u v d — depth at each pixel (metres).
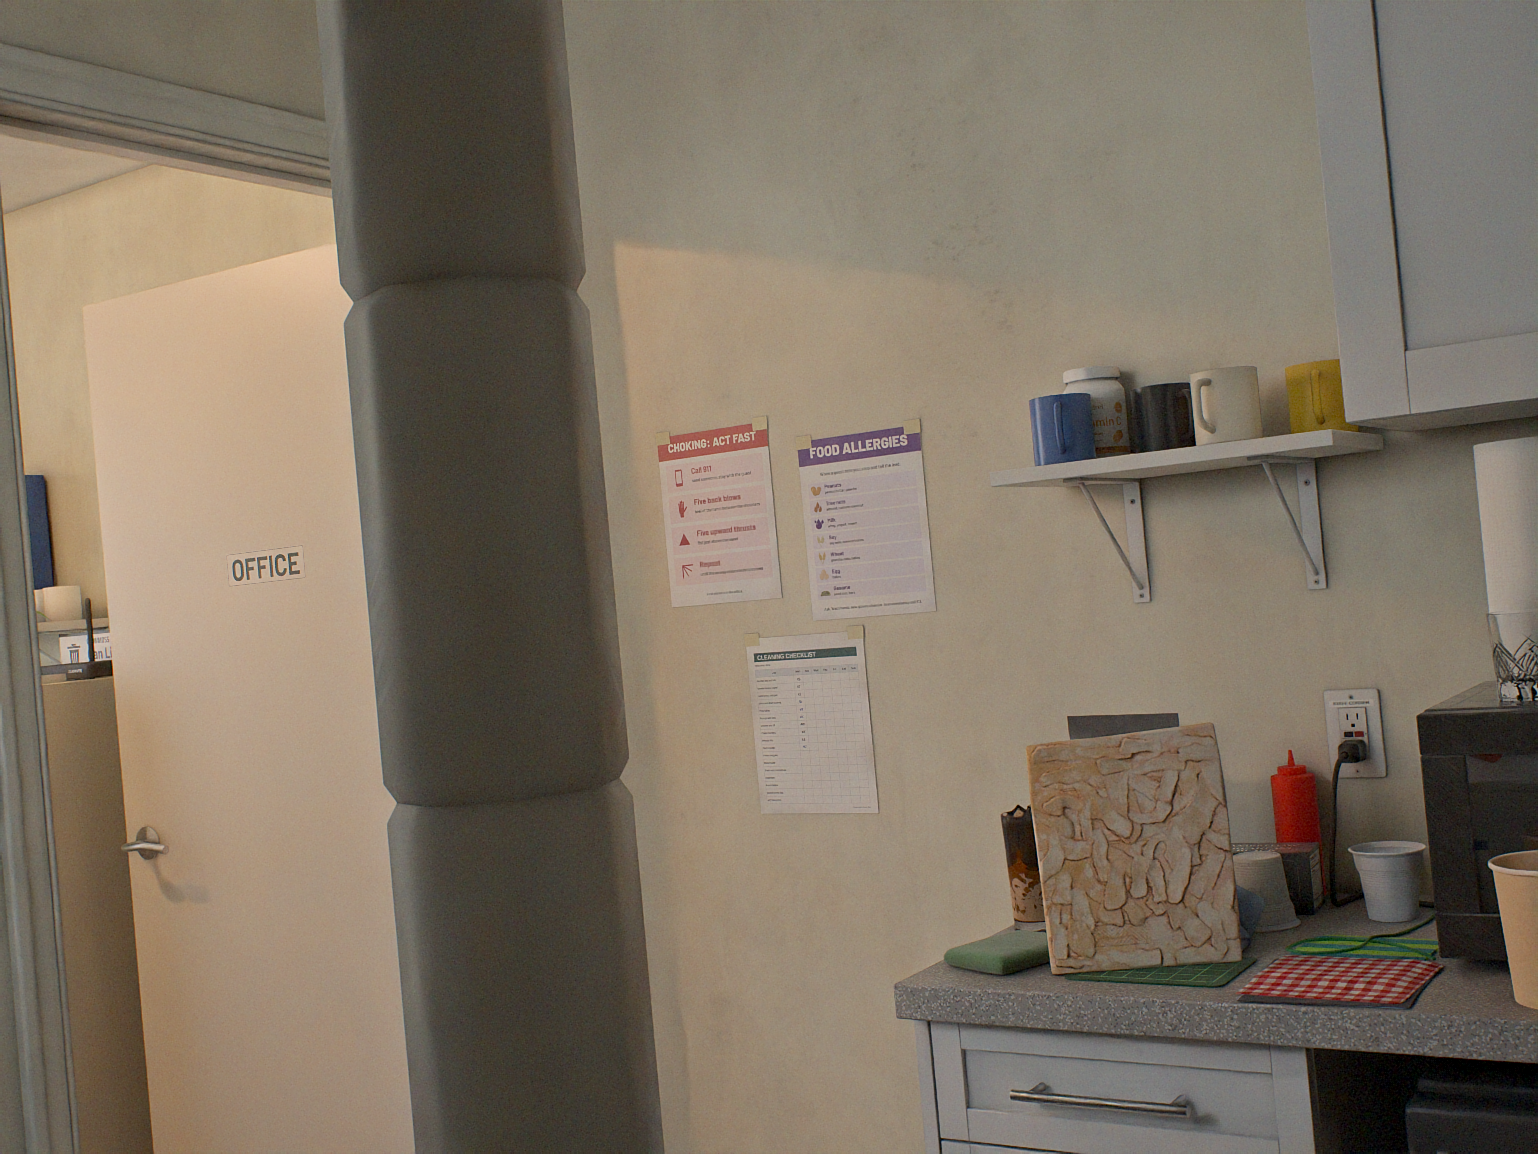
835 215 2.593
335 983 3.009
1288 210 2.219
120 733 3.286
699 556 2.753
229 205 3.701
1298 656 2.233
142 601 3.241
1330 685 2.212
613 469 2.845
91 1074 3.301
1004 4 2.428
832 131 2.590
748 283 2.684
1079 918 1.888
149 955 3.264
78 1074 3.278
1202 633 2.303
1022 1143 1.889
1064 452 2.218
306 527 3.008
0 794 1.986
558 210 0.169
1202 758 1.878
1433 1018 1.606
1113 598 2.370
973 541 2.485
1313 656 2.223
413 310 0.163
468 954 0.162
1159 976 1.840
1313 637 2.222
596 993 0.165
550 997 0.162
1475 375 1.821
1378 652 2.177
